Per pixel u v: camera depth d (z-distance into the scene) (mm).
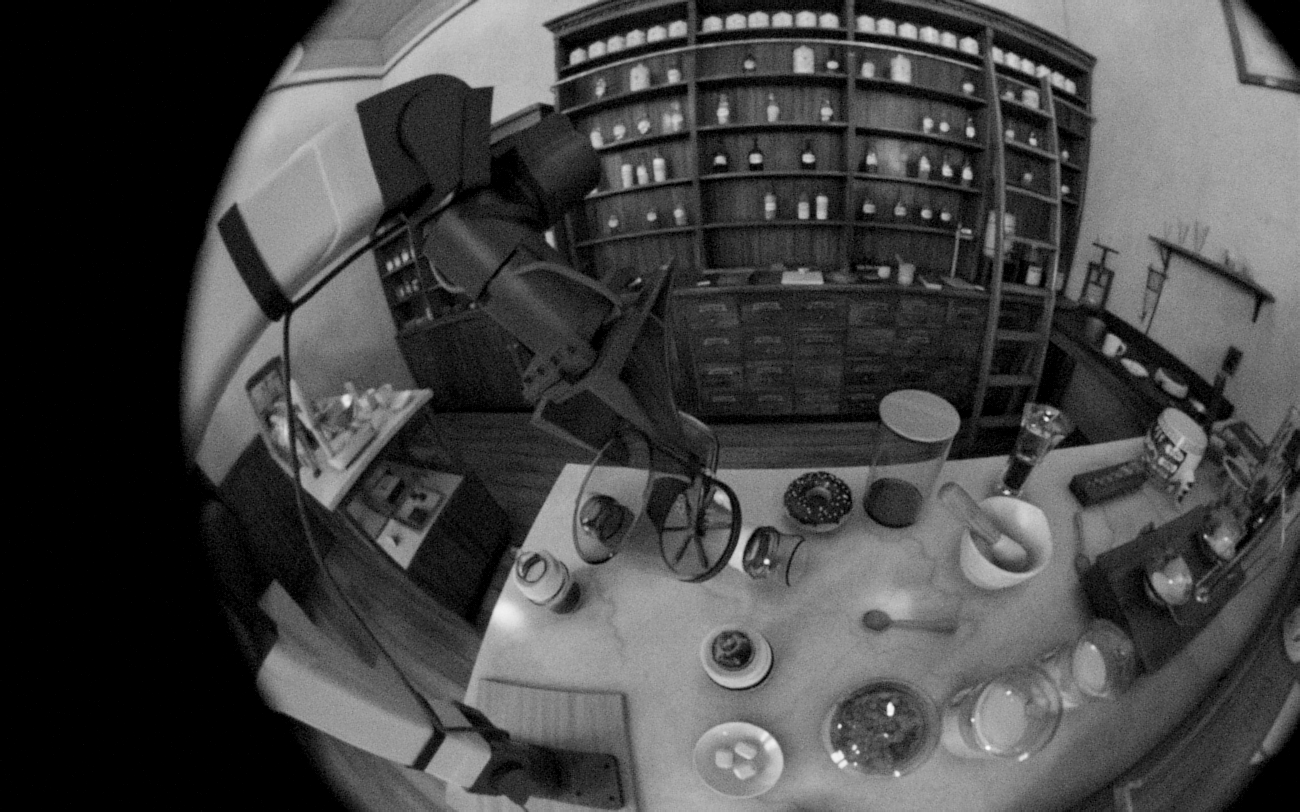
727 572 415
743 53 1180
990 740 174
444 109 59
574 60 987
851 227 1623
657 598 376
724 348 1790
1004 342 1776
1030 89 1008
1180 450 383
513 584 353
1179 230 783
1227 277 567
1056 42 778
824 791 182
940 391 1974
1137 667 175
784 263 1919
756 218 1759
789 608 373
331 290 881
